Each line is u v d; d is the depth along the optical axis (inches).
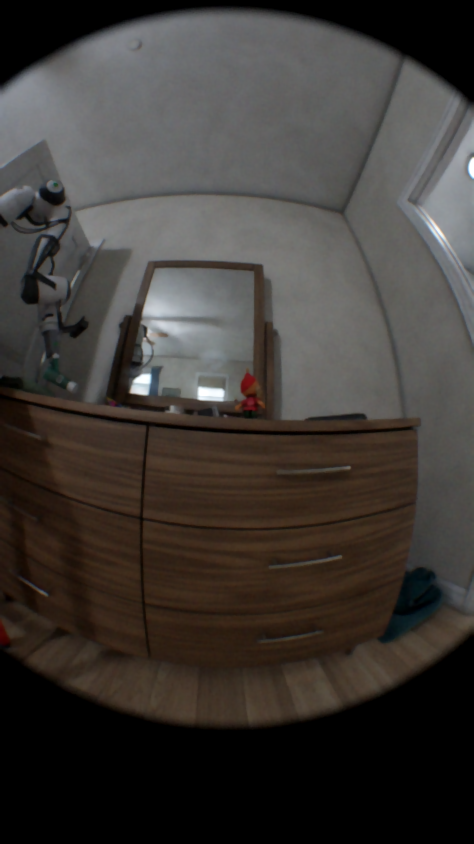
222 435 17.05
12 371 29.33
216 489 15.59
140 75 18.43
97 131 32.44
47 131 25.39
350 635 9.17
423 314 32.20
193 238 51.29
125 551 13.20
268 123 34.99
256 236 52.25
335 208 59.49
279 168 49.09
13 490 13.64
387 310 44.30
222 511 14.99
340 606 11.13
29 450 15.38
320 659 9.31
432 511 22.82
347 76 15.16
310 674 7.03
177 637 9.87
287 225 54.95
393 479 15.67
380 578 11.93
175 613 11.13
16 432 15.81
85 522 13.75
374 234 45.45
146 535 13.92
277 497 15.44
